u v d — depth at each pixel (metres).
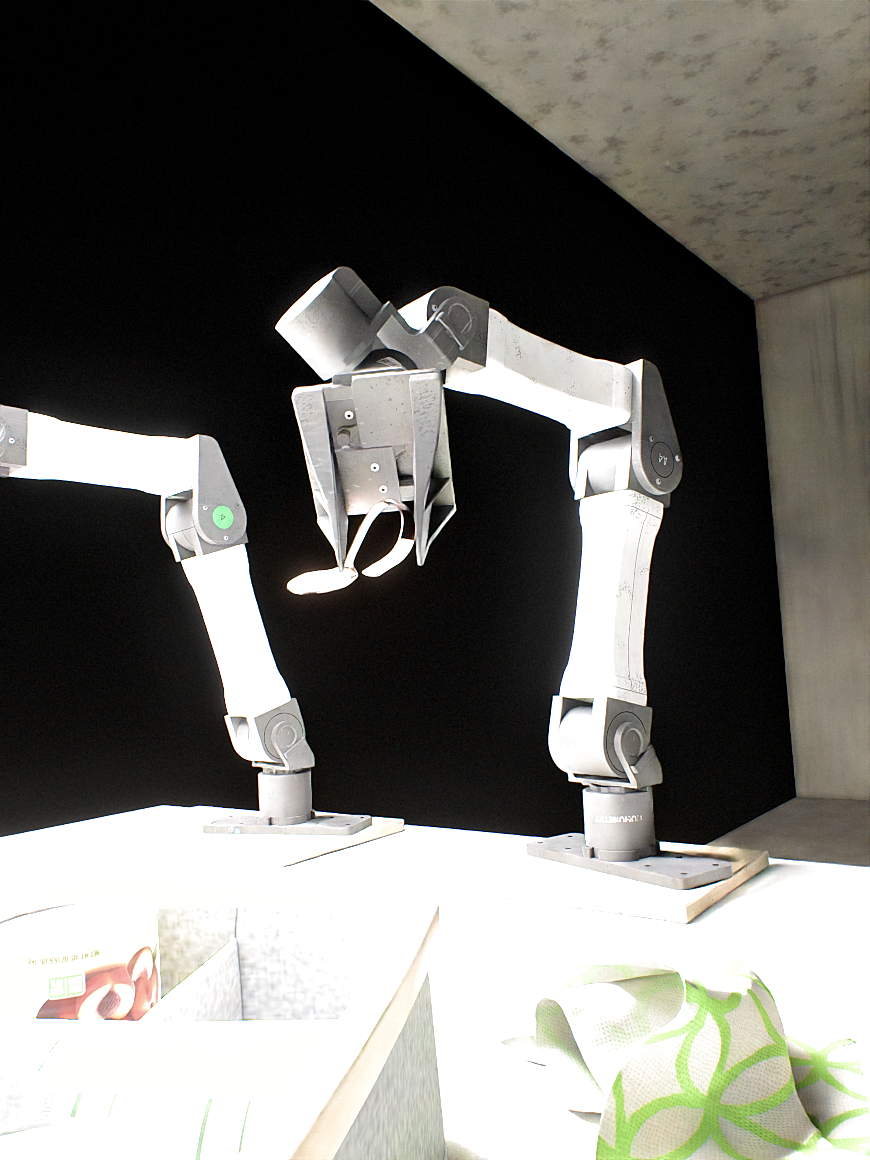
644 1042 0.385
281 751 1.057
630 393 0.854
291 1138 0.202
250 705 1.051
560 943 0.667
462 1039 0.512
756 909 0.722
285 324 0.666
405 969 0.306
